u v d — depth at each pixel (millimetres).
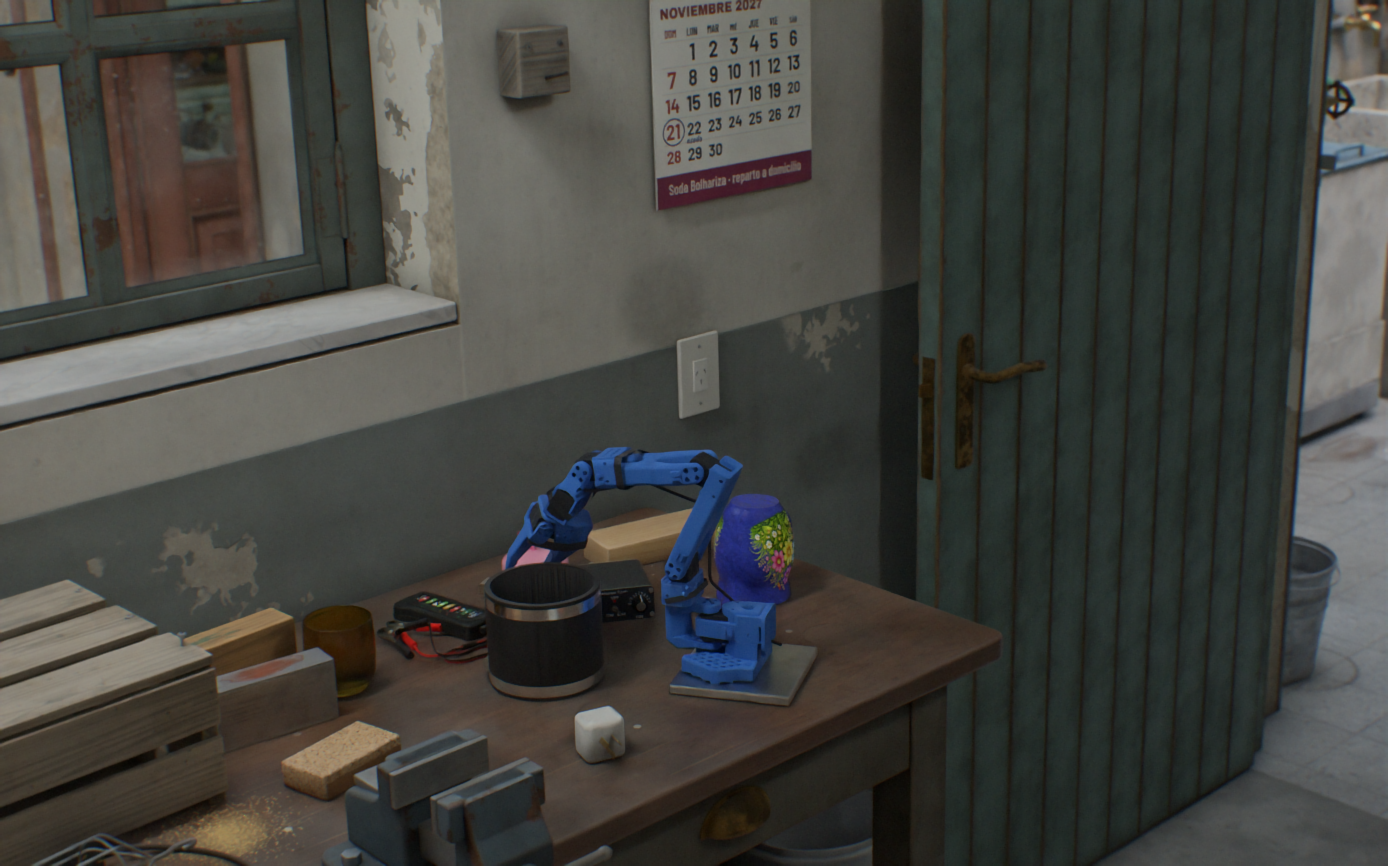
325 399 2339
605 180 2568
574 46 2485
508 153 2449
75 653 1908
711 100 2657
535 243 2510
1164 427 3326
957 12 2731
